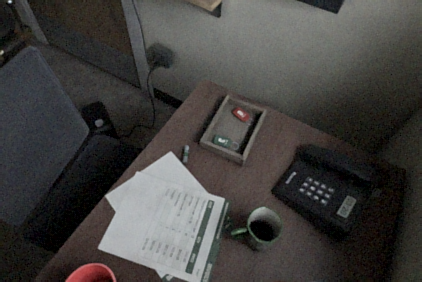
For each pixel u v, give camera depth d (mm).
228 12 1159
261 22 1113
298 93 1270
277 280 653
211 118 922
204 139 834
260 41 1178
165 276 663
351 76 1079
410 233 686
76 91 1942
